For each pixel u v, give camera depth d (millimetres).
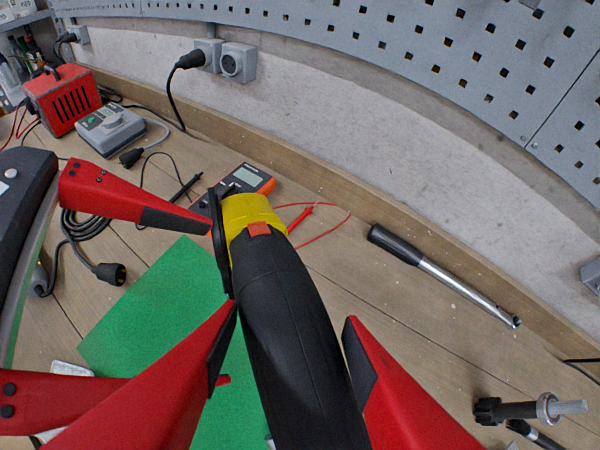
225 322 87
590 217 241
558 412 176
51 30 768
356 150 456
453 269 449
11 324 57
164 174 520
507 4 148
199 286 388
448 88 252
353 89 374
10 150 75
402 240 455
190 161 553
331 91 398
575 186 210
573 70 145
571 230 274
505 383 337
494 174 321
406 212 437
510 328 395
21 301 66
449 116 312
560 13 122
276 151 518
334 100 408
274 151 521
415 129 361
